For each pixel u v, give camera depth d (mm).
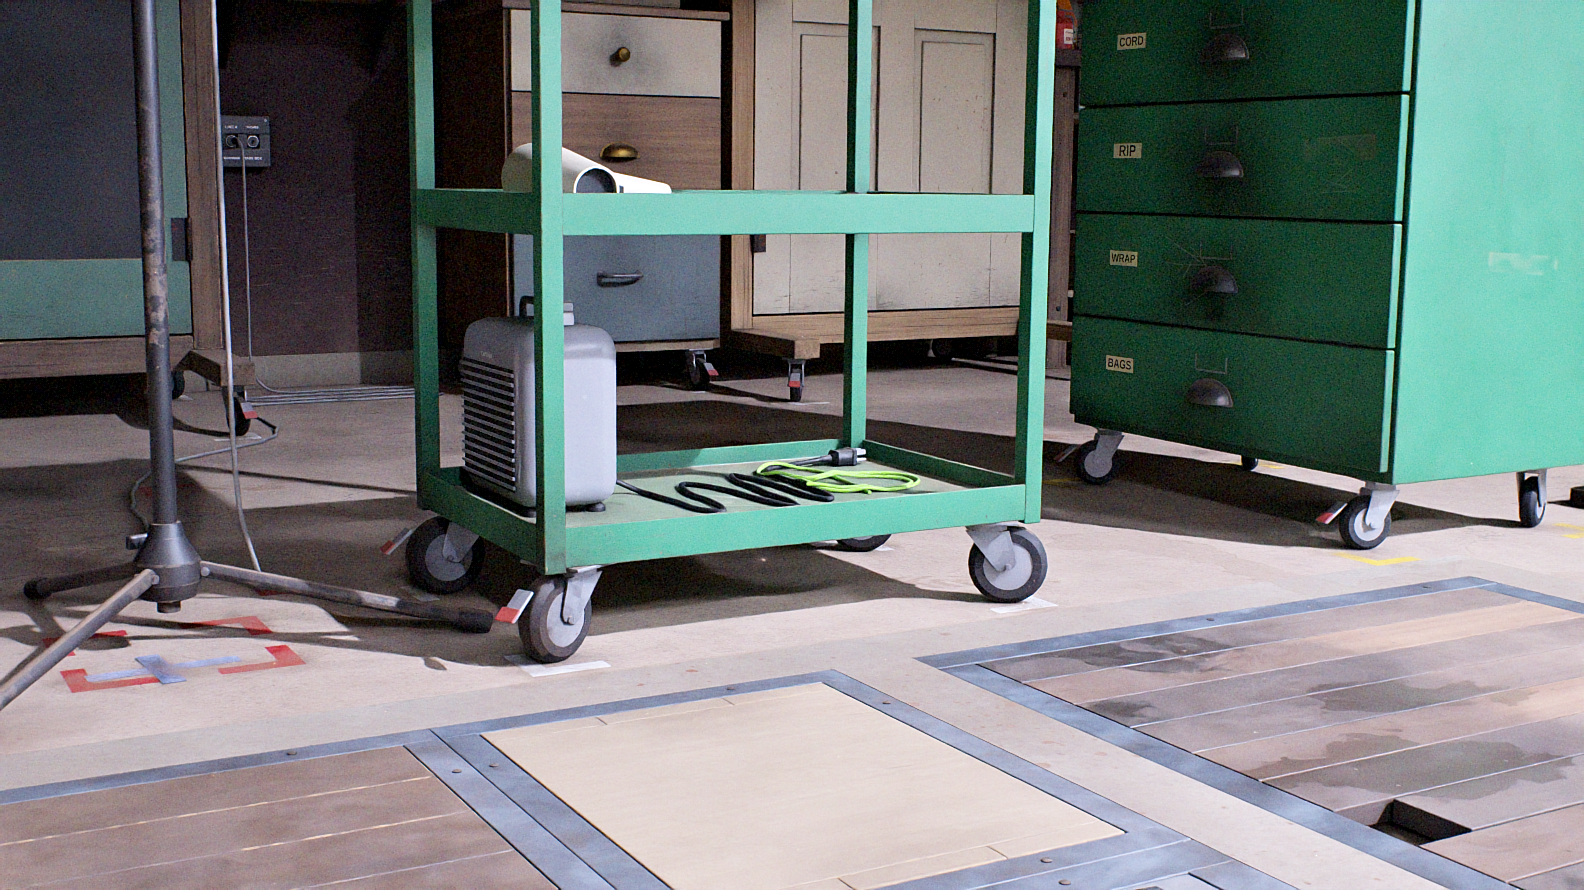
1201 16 2771
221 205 2092
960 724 1746
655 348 4356
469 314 4382
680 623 2130
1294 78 2610
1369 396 2526
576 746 1668
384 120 4452
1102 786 1572
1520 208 2576
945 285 4749
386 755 1637
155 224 1902
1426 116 2457
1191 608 2230
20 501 2867
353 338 4488
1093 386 3059
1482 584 2378
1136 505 2931
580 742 1680
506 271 4143
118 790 1536
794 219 1996
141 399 4158
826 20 4461
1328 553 2567
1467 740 1711
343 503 2879
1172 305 2872
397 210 4499
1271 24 2643
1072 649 2030
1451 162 2493
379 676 1893
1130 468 3306
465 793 1539
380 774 1585
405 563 2442
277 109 4320
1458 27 2464
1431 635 2107
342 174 4419
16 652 1971
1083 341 3075
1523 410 2639
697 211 1936
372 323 4507
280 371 4405
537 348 1880
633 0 4320
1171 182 2855
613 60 4182
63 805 1498
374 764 1611
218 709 1771
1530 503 2741
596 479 2106
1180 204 2840
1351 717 1782
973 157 4746
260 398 4189
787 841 1435
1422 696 1856
